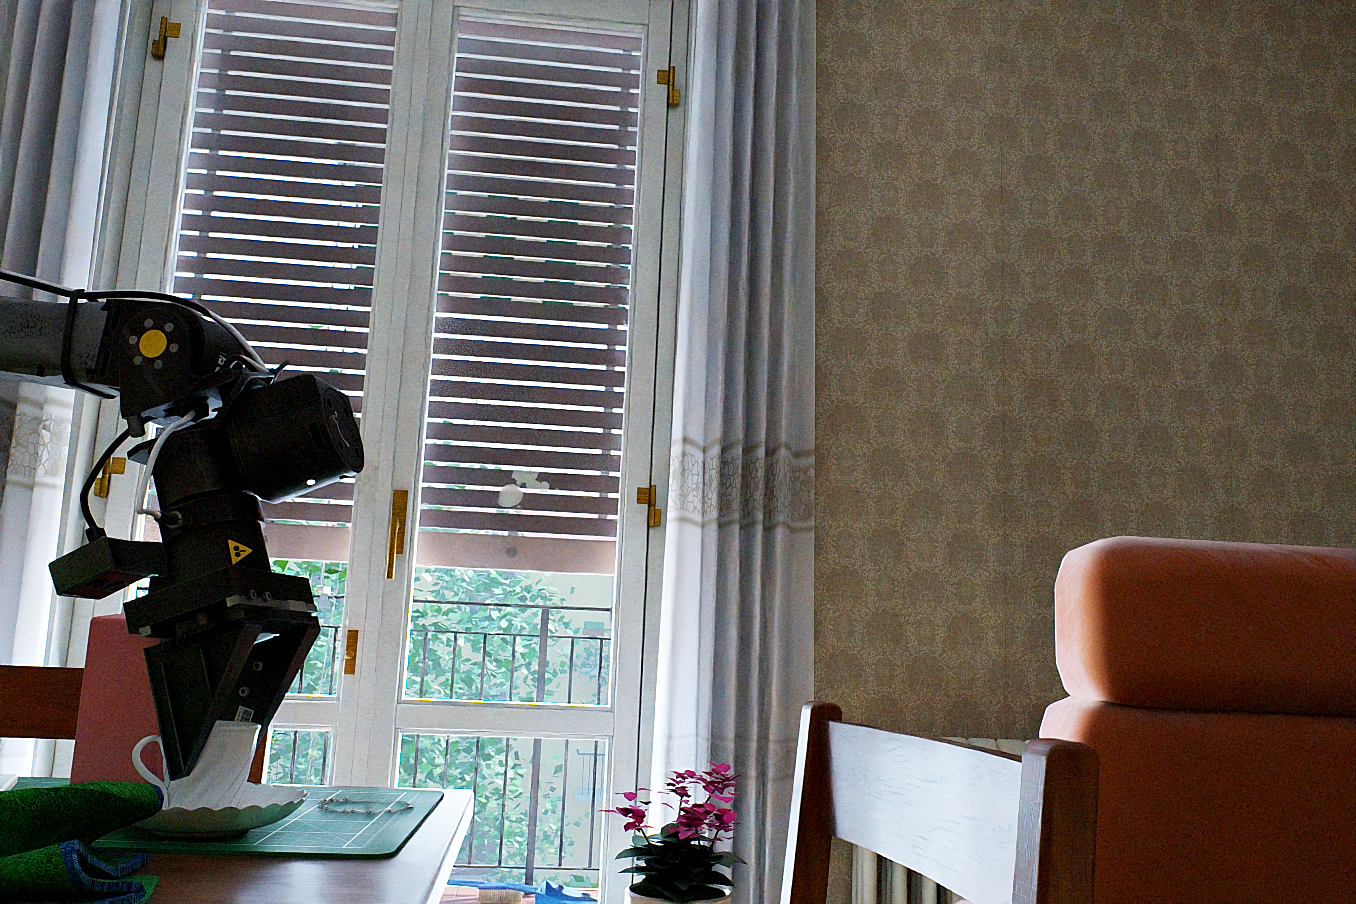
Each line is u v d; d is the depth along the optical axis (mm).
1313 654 1404
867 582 2458
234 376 712
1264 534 2582
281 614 703
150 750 805
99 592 744
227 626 686
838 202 2598
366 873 605
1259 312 2674
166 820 646
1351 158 2772
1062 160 2681
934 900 2232
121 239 2480
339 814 788
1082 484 2552
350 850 655
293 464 712
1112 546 1437
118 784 576
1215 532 2569
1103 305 2631
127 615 678
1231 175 2726
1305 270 2706
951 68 2688
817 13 2671
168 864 607
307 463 713
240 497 722
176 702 682
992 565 2497
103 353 734
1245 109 2761
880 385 2536
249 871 598
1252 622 1402
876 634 2441
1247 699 1400
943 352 2566
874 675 2426
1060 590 1492
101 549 721
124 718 818
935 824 642
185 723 679
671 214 2633
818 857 808
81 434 2330
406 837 710
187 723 679
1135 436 2586
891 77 2666
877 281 2577
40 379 760
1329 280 2709
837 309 2554
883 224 2601
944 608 2468
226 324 781
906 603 2460
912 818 676
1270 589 1412
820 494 2479
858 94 2649
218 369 746
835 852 2355
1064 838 478
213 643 686
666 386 2564
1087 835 480
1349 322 2697
